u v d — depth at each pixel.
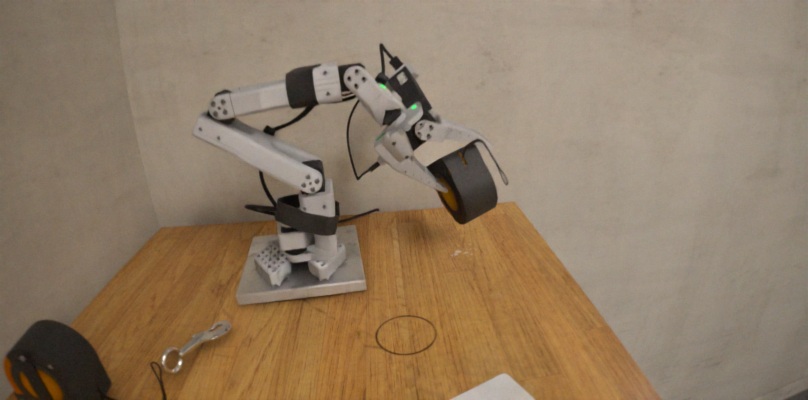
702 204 0.752
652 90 0.660
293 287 0.449
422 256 0.534
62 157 0.428
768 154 0.729
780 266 0.848
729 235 0.789
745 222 0.782
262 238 0.564
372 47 0.602
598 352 0.346
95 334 0.379
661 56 0.640
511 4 0.596
